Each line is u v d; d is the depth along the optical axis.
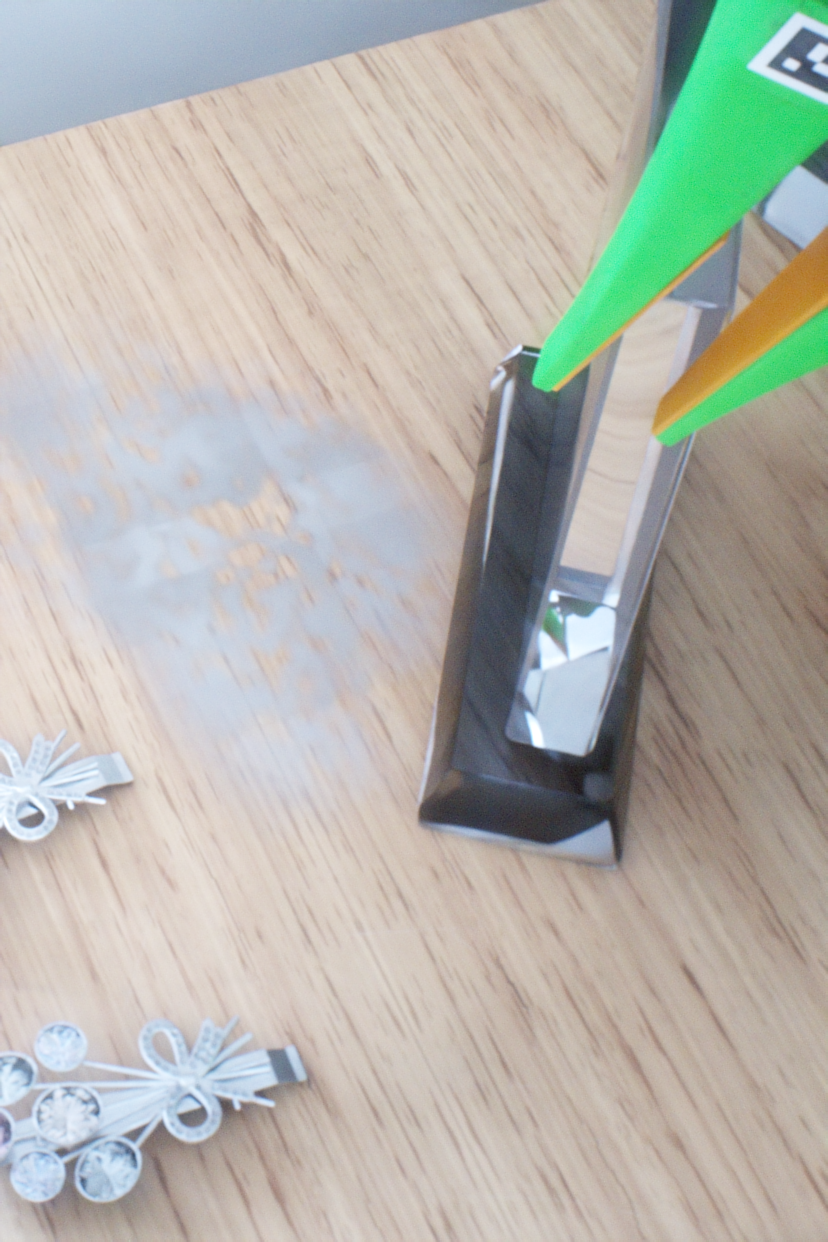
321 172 0.732
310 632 0.631
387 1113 0.551
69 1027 0.552
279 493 0.658
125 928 0.579
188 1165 0.543
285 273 0.707
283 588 0.638
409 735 0.611
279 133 0.742
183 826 0.596
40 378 0.683
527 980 0.570
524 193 0.726
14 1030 0.563
